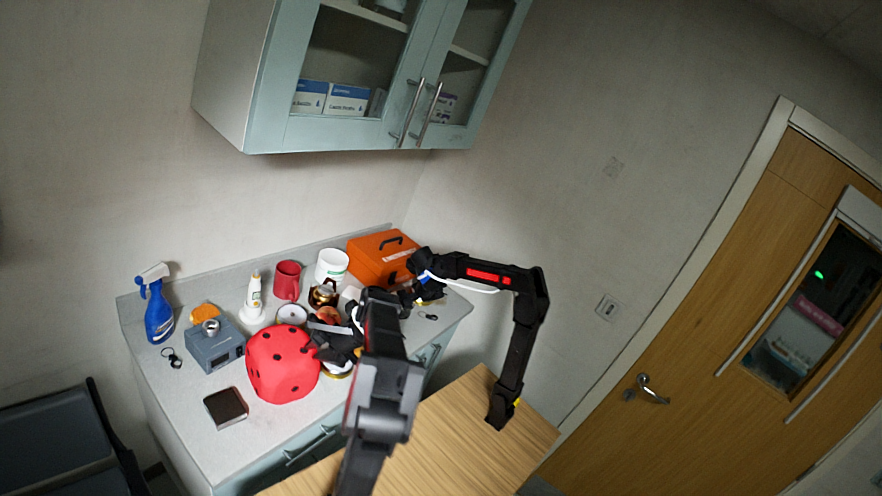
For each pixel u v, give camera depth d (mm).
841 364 847
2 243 433
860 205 766
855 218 781
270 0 484
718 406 1129
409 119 822
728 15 905
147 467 1033
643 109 1122
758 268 1005
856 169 774
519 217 1433
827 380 878
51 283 556
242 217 963
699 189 1074
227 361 808
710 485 1166
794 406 967
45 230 510
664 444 1259
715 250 1074
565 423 1464
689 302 1149
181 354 777
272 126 590
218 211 884
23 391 544
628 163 1184
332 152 1128
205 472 578
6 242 441
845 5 541
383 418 437
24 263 487
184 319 866
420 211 1673
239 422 708
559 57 1232
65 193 523
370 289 690
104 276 671
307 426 785
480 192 1500
